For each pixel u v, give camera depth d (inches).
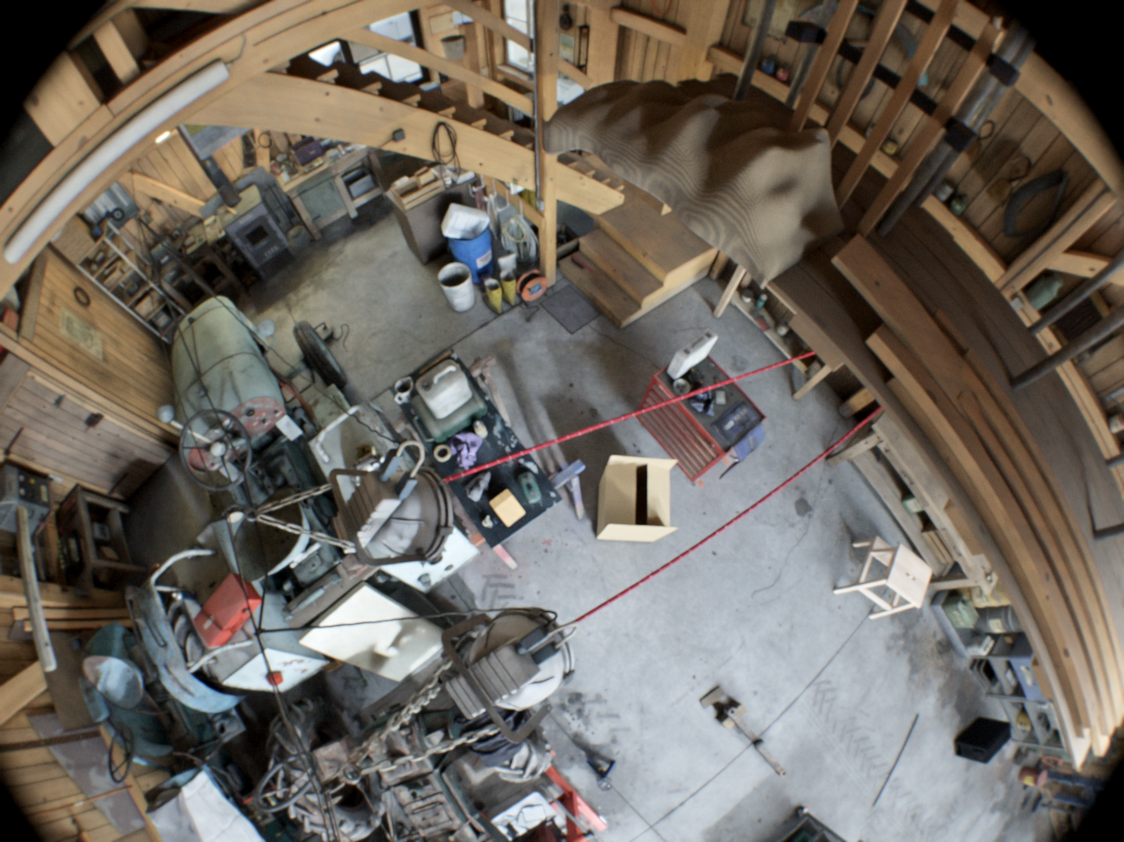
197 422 82.05
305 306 161.24
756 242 39.33
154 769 84.83
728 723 109.43
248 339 98.95
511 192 130.89
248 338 99.56
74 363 84.73
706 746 112.31
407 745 78.43
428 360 152.13
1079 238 42.49
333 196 160.90
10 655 53.87
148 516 131.74
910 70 23.20
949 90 21.31
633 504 110.97
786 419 146.24
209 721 90.48
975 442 31.56
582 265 154.98
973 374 34.16
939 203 70.04
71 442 94.12
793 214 36.88
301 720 86.67
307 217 160.30
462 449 105.23
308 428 118.74
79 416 91.96
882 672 117.03
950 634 117.30
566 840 78.31
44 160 24.15
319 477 114.08
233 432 90.27
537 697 39.92
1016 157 46.42
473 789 108.05
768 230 38.07
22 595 66.25
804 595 126.74
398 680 116.96
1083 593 25.91
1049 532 29.59
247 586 77.99
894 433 108.69
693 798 106.75
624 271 148.77
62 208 31.36
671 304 160.89
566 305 159.63
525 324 156.99
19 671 54.61
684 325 157.84
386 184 174.36
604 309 156.06
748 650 121.69
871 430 135.00
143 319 139.90
